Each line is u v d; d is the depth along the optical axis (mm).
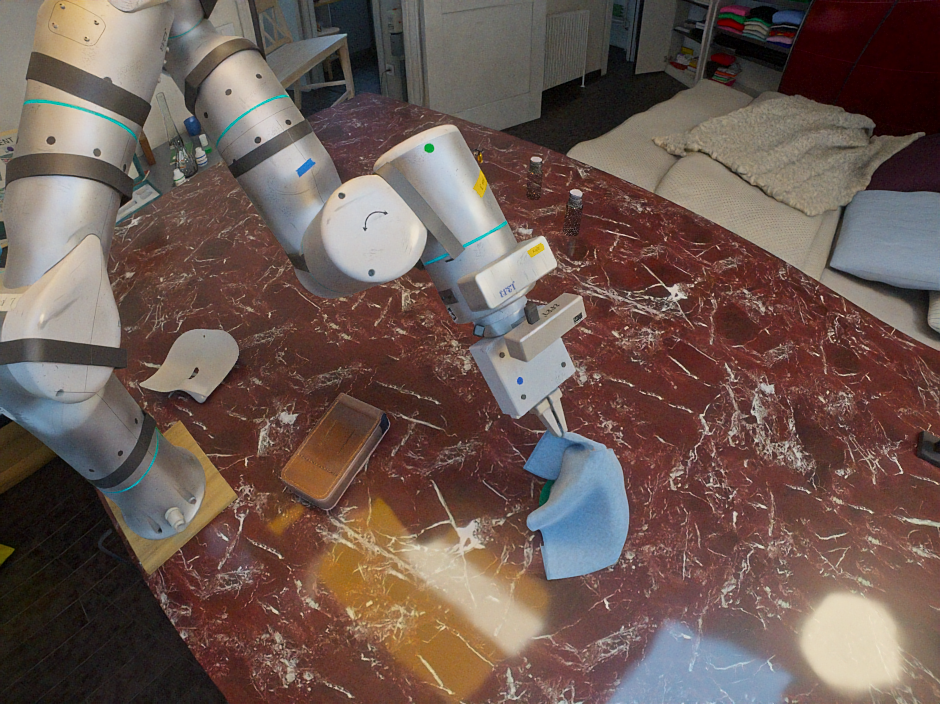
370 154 1287
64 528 1443
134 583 1338
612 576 593
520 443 725
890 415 720
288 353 842
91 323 370
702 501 652
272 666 517
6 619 1246
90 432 451
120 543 1426
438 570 607
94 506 1508
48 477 1574
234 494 661
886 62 2785
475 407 767
